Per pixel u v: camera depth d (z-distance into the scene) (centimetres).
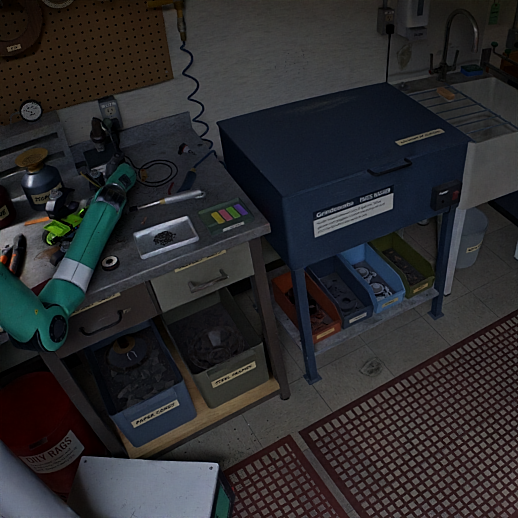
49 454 138.8
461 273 273.9
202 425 178.3
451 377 227.9
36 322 86.2
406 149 172.5
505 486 196.9
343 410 207.3
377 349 231.3
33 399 138.5
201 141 164.7
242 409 189.8
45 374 146.3
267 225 141.4
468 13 203.8
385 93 199.9
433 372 227.7
